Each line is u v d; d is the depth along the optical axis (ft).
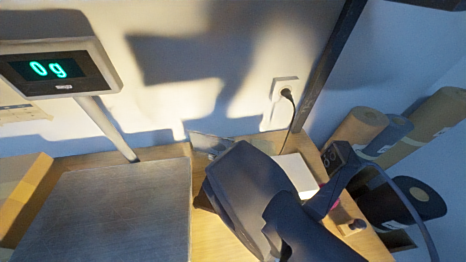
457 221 2.103
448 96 1.682
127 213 1.254
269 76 1.703
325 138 2.788
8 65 0.833
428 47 1.730
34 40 0.823
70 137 1.919
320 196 0.576
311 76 1.783
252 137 2.257
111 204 1.303
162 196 1.345
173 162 1.579
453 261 2.184
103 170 1.524
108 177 1.472
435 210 1.292
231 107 1.945
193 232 1.454
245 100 1.897
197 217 1.541
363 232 1.441
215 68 1.549
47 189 1.557
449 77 2.025
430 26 1.557
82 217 1.237
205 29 1.293
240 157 0.580
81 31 1.183
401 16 1.446
